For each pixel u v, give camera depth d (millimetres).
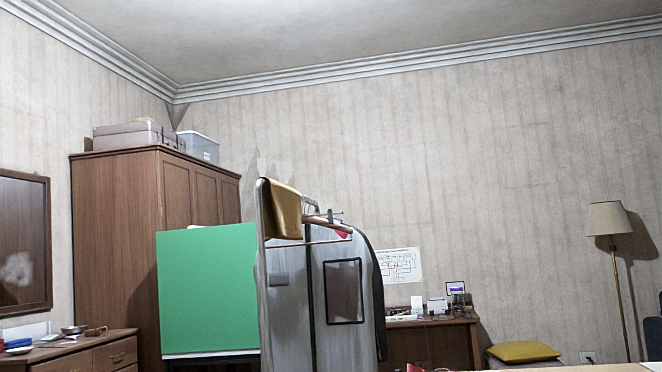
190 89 5006
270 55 4447
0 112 2974
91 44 3830
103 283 3373
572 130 4455
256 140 4938
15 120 3080
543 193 4441
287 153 4872
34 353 2475
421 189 4622
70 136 3557
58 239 3332
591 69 4481
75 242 3439
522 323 4359
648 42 4424
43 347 2668
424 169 4636
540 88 4538
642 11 4219
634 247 4273
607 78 4451
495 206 4497
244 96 5007
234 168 4946
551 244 4386
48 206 3234
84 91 3764
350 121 4800
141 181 3404
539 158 4477
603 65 4468
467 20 4098
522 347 3747
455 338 4438
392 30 4161
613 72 4447
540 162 4472
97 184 3457
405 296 4547
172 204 3524
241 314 2906
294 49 4365
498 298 4413
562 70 4522
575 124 4456
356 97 4815
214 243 2976
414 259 4567
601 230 4019
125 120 4260
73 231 3450
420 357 4471
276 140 4904
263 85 4936
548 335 4314
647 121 4359
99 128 3580
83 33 3662
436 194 4595
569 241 4364
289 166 4855
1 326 2821
